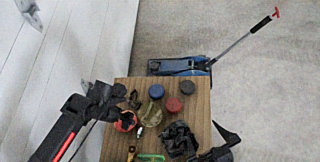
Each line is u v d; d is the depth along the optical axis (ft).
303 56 6.380
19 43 2.648
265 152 5.307
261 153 5.307
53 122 3.248
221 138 5.575
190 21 7.471
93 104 2.344
